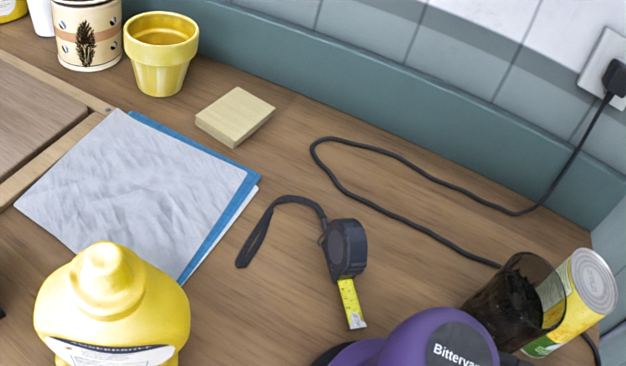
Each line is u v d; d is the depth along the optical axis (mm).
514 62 364
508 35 356
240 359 296
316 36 516
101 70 627
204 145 498
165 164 468
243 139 497
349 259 319
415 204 410
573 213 345
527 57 349
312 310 326
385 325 304
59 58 641
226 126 501
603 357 351
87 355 214
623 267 306
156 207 420
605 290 187
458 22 395
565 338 205
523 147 376
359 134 508
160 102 565
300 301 334
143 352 206
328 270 357
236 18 580
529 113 372
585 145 324
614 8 241
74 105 535
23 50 678
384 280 341
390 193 426
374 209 410
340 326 310
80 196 432
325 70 529
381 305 321
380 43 479
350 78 509
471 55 401
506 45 363
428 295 320
